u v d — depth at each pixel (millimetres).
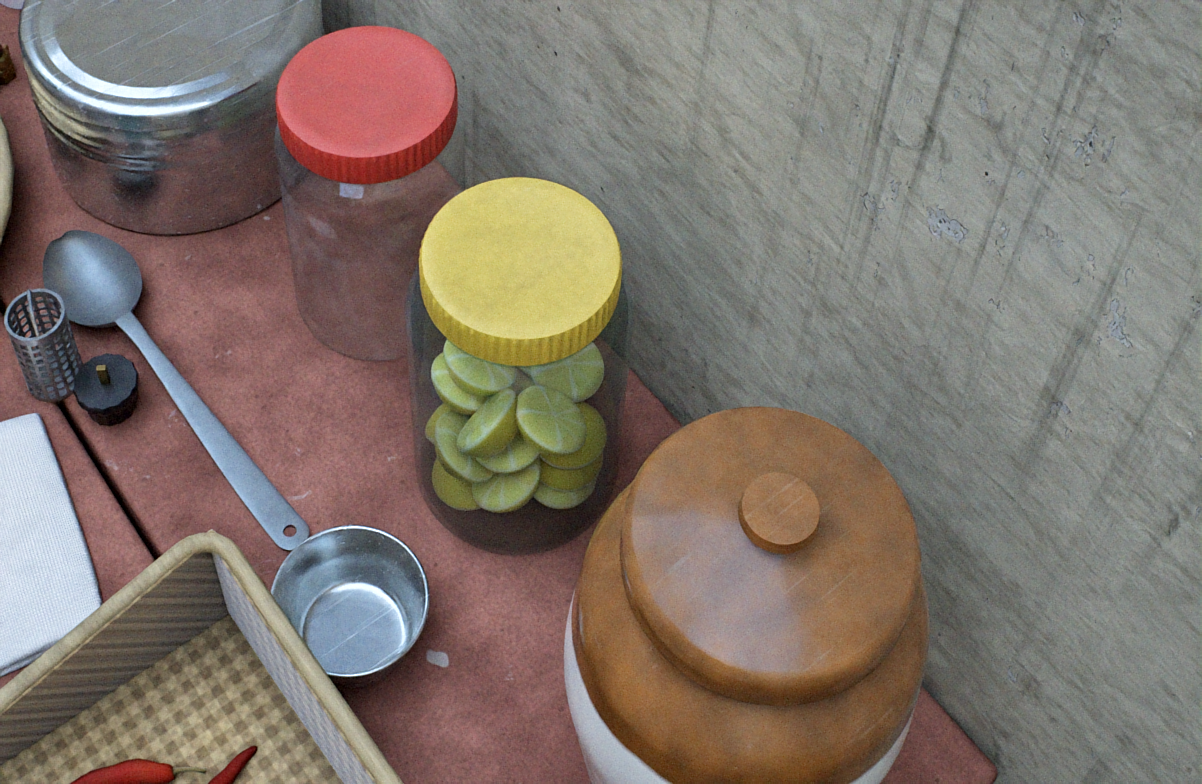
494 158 949
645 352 902
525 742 774
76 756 750
